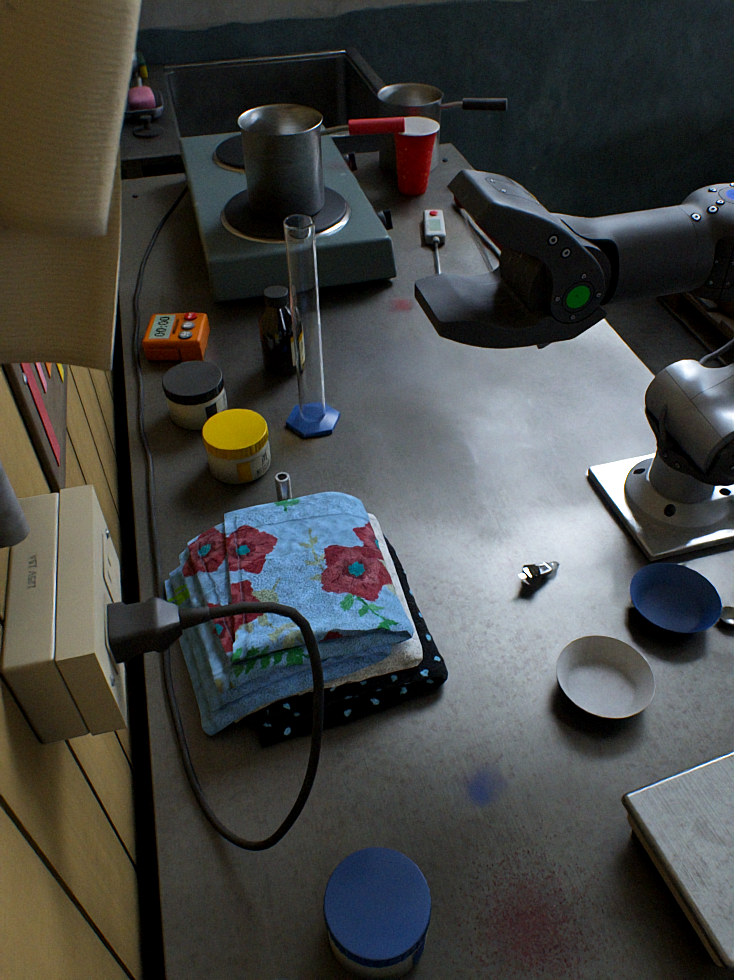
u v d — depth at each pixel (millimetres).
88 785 508
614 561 790
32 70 237
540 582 772
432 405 971
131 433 939
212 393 916
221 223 1160
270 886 574
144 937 593
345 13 1995
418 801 618
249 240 1121
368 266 1147
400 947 497
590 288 570
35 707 396
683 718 667
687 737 654
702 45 2281
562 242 537
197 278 1196
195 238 1287
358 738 656
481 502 851
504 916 558
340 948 501
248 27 1962
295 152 1074
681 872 535
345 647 652
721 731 658
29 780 389
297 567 707
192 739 657
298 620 450
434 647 703
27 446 514
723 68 2344
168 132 1589
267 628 659
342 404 974
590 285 568
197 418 927
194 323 1048
